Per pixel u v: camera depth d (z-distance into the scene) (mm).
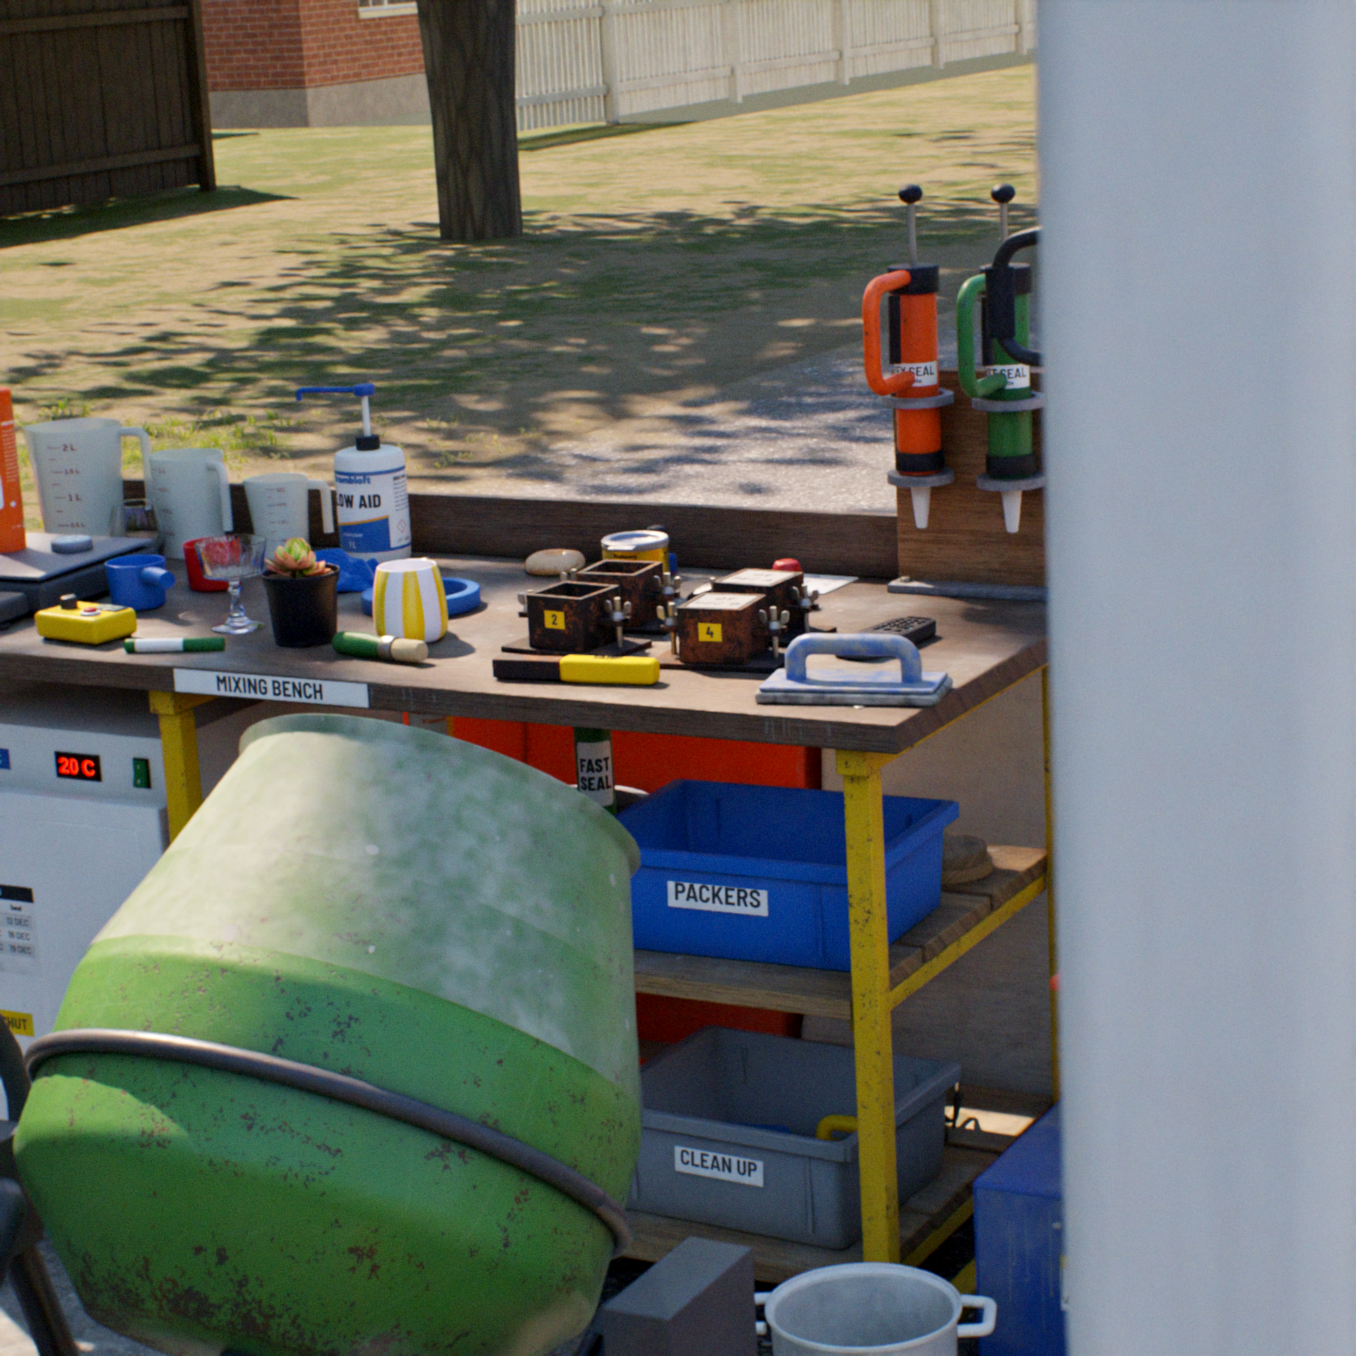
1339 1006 436
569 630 3972
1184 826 437
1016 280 4019
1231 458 421
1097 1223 459
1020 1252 3690
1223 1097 444
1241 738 430
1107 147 419
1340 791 428
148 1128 2059
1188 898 439
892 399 4116
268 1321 2071
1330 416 416
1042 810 4475
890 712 3627
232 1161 2036
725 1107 4299
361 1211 2038
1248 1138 443
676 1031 4735
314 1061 2058
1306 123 407
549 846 2210
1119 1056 450
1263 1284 448
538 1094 2113
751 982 3823
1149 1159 452
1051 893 4272
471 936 2131
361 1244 2048
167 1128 2054
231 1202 2044
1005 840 4510
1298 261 411
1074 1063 455
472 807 2190
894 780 4580
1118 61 416
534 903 2176
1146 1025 447
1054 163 425
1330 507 419
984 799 4516
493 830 2185
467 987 2108
